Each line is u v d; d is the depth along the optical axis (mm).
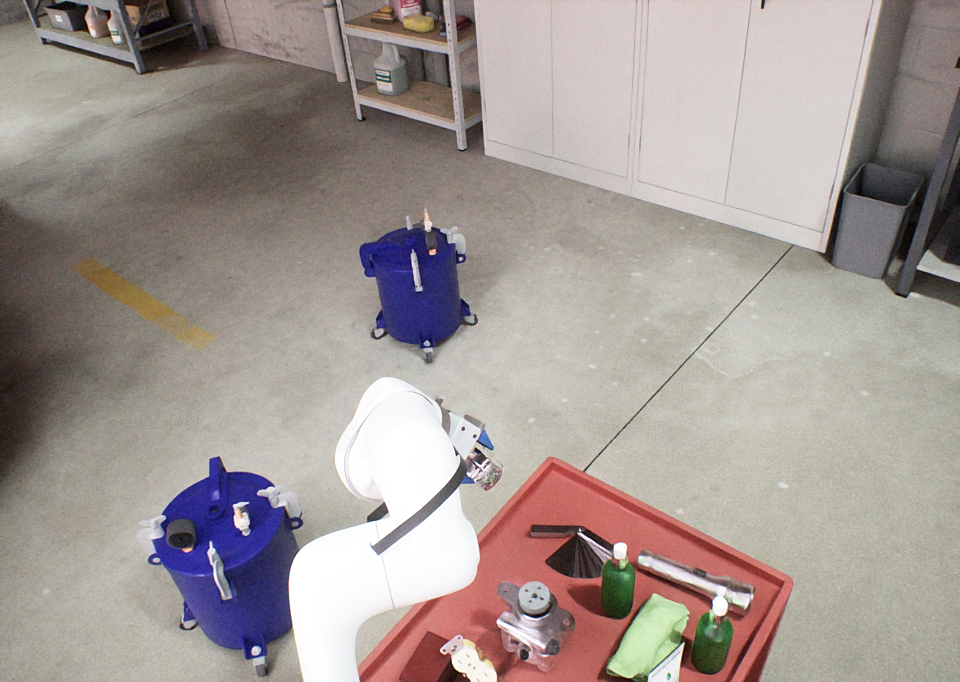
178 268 3460
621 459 2341
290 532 1872
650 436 2405
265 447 2516
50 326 3186
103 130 4906
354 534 680
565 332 2853
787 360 2627
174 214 3881
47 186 4306
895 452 2266
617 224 3430
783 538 2071
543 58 3533
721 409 2471
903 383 2489
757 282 2995
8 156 4732
